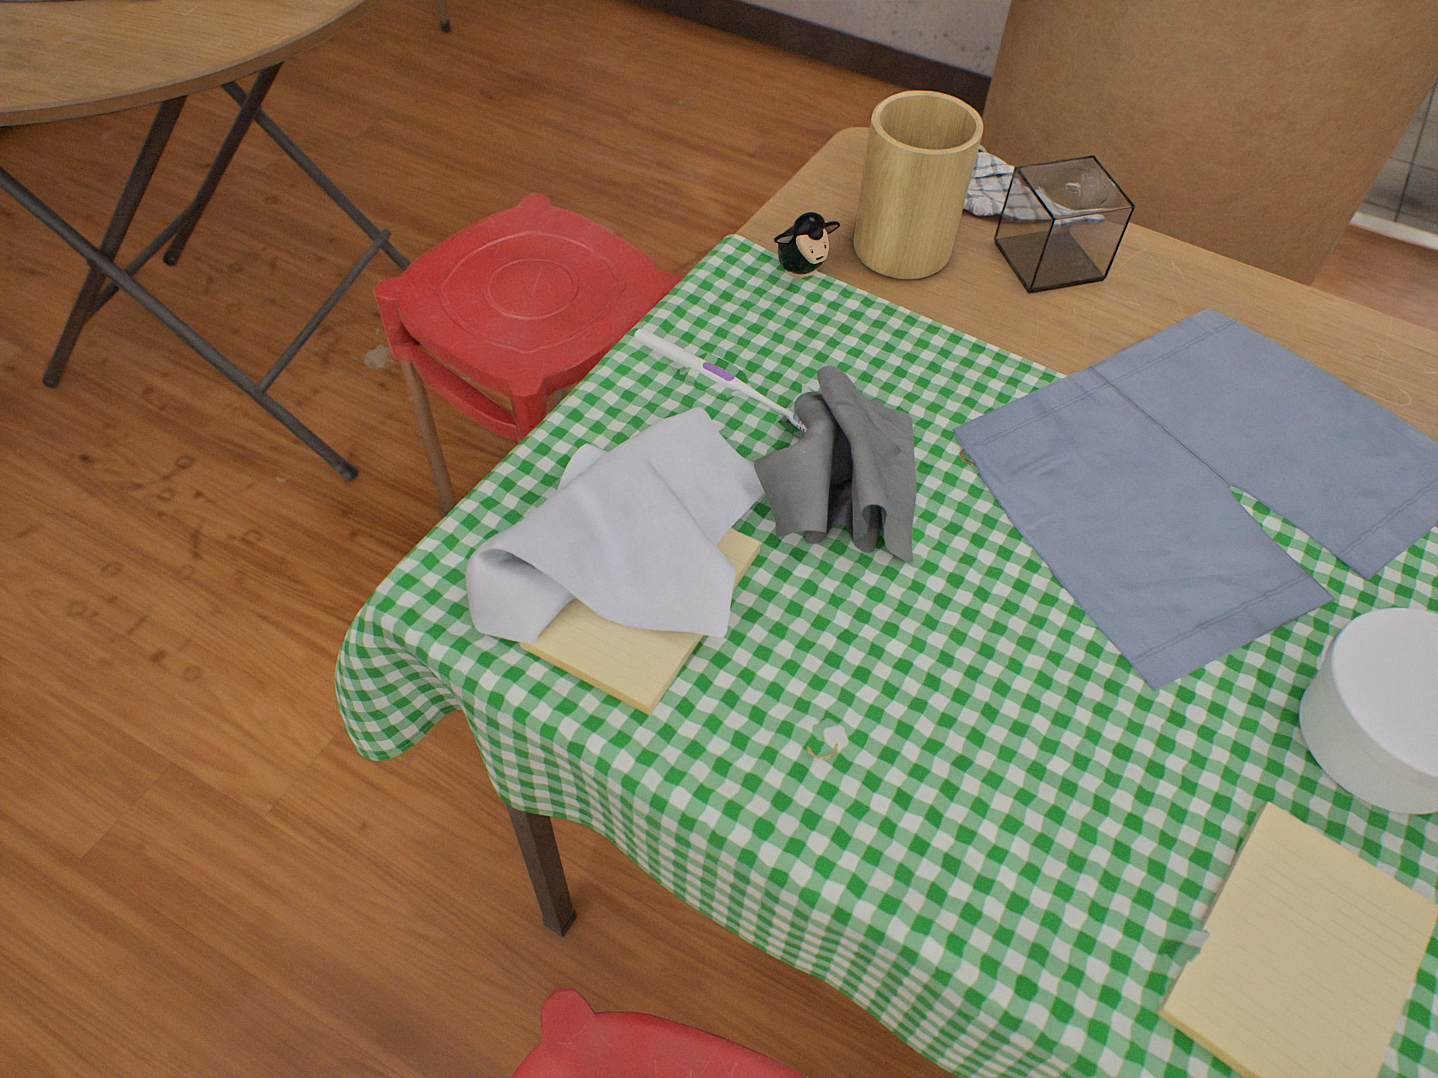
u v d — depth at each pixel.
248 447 1.790
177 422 1.818
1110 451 0.831
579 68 2.531
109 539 1.667
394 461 1.781
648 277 1.369
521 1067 0.809
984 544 0.775
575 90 2.474
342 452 1.789
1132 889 0.626
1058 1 1.336
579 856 1.386
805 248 0.907
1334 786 0.669
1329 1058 0.564
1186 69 1.258
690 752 0.669
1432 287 2.133
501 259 1.381
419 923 1.329
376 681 0.771
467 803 1.425
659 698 0.688
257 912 1.332
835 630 0.727
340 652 0.785
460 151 2.316
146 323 1.961
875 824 0.644
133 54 1.134
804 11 2.517
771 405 0.845
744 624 0.728
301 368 1.905
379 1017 1.263
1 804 1.407
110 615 1.585
